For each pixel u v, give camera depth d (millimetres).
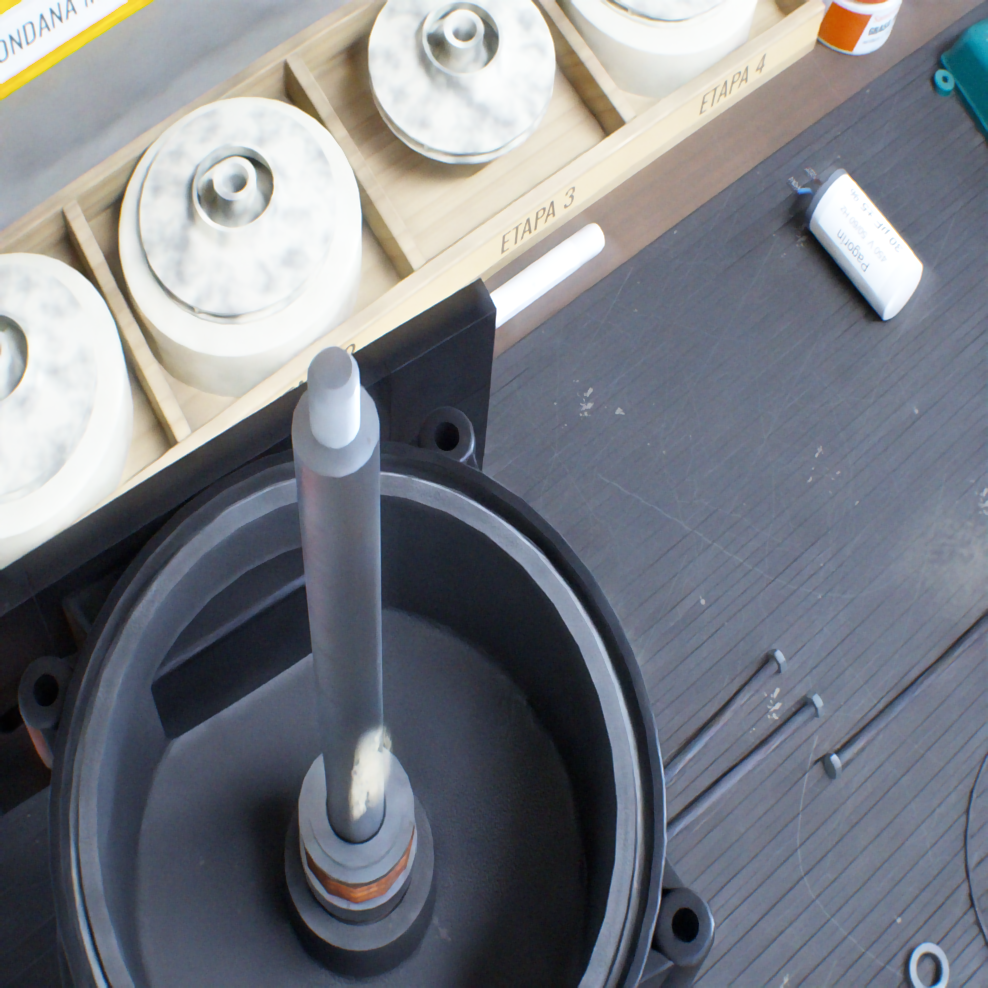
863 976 713
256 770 416
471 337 423
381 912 373
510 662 421
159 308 774
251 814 412
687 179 886
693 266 857
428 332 416
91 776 348
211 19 836
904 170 898
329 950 381
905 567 798
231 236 769
